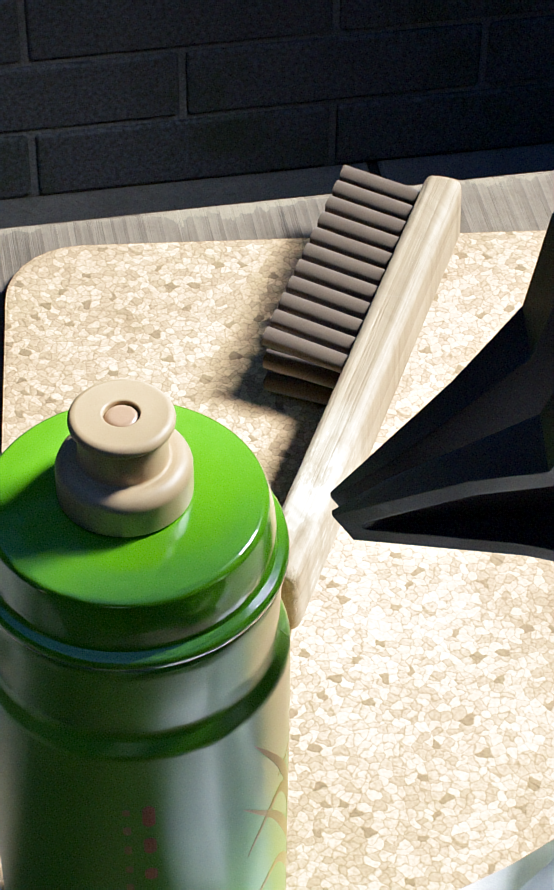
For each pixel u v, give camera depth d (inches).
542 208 35.31
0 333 33.30
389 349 31.29
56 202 79.52
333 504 29.64
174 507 20.65
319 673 28.92
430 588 29.89
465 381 20.84
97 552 20.56
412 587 29.90
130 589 20.34
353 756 28.06
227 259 34.19
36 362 32.66
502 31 78.05
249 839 23.15
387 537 21.23
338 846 27.17
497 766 27.98
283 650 22.28
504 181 35.74
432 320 33.34
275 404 32.14
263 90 78.04
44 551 20.59
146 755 21.46
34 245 34.61
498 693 28.74
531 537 20.83
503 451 20.06
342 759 28.02
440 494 20.44
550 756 28.09
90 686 20.90
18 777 22.35
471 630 29.42
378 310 31.76
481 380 20.71
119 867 22.65
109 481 20.44
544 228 35.00
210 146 79.29
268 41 76.88
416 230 32.90
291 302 32.00
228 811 22.52
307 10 76.10
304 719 28.43
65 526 20.76
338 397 30.61
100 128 78.11
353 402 30.53
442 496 20.46
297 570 28.60
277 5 75.76
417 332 32.69
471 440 20.97
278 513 21.77
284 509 29.26
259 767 22.52
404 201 33.73
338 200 33.45
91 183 79.51
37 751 21.77
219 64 76.99
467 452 20.36
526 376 20.56
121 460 20.26
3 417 31.91
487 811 27.53
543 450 19.74
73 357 32.74
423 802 27.61
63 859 22.82
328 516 29.50
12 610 20.81
